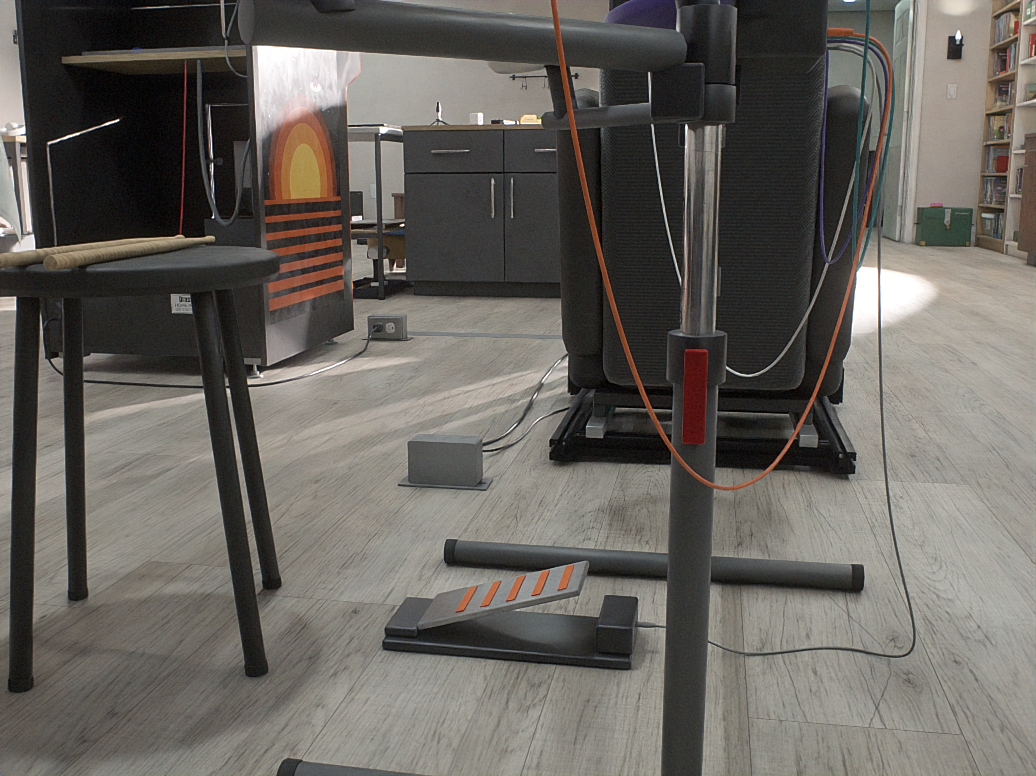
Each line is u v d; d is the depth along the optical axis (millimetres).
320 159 2980
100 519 1588
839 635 1176
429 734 969
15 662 1040
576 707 1019
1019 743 943
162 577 1355
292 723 989
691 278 709
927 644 1150
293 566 1395
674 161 1668
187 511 1627
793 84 1583
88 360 3005
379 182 4387
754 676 1080
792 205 1664
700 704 772
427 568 1387
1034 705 1011
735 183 1665
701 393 705
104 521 1578
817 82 1579
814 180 1648
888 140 895
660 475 1819
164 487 1755
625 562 1345
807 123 1605
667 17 1025
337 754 935
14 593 1033
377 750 942
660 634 1183
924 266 6156
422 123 8993
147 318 2713
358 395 2502
